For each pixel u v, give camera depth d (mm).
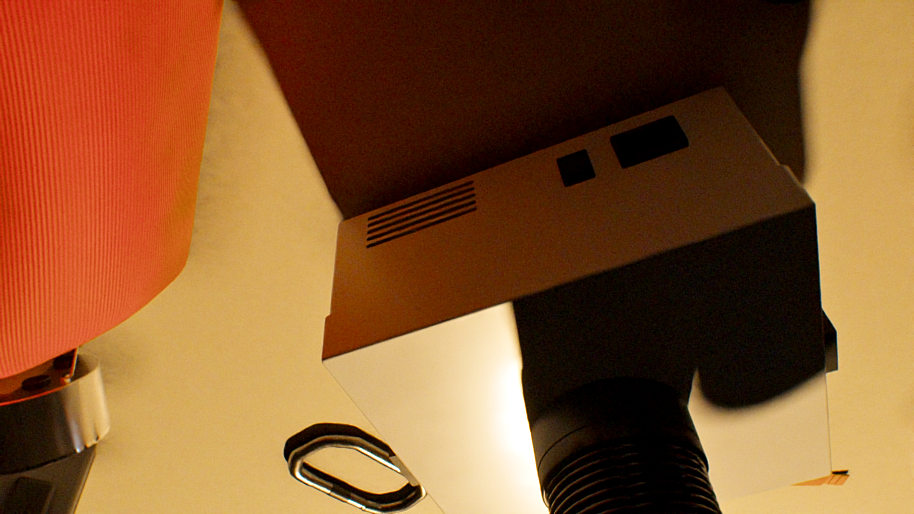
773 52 340
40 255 267
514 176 348
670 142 317
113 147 257
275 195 376
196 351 451
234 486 554
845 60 345
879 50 342
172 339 442
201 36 286
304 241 397
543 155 351
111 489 546
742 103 357
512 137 361
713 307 299
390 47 326
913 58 346
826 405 350
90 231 272
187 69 284
